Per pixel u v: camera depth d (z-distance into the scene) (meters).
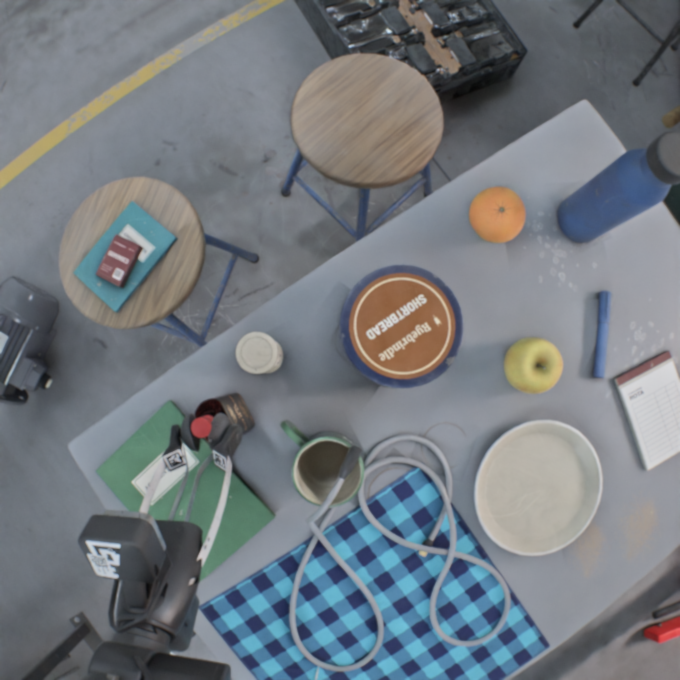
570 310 0.676
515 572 0.651
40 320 1.247
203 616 0.643
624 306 0.678
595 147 0.694
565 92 1.475
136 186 0.969
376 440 0.662
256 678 0.636
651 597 1.366
